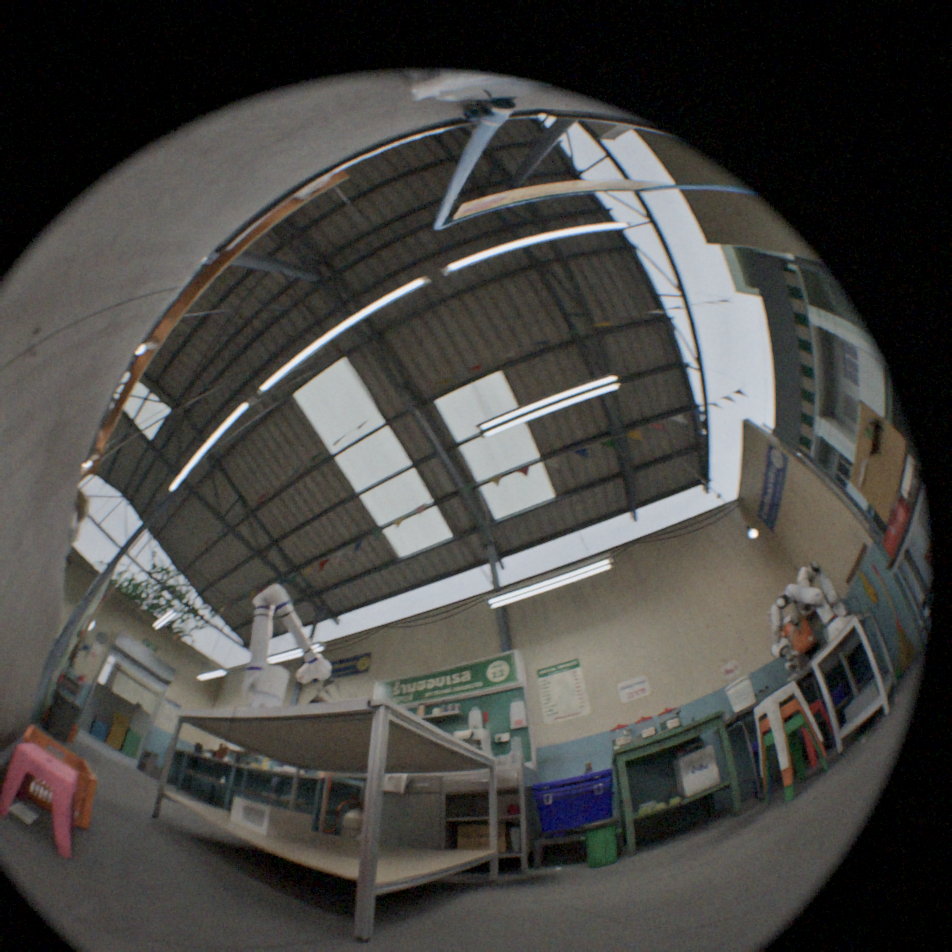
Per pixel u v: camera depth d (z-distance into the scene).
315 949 0.341
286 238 1.639
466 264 1.061
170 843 0.801
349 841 1.591
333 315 3.164
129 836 0.588
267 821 1.167
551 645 3.143
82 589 3.803
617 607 2.965
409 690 3.544
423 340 3.301
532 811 1.796
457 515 4.769
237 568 5.933
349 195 1.742
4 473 0.122
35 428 0.152
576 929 0.402
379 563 5.471
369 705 1.013
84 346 0.146
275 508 5.089
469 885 1.171
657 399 3.113
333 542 5.349
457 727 2.944
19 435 0.122
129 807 1.009
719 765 1.416
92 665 3.609
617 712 2.310
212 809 1.417
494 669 3.169
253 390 3.880
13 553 0.233
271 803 3.301
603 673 2.626
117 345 0.219
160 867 0.484
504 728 2.691
